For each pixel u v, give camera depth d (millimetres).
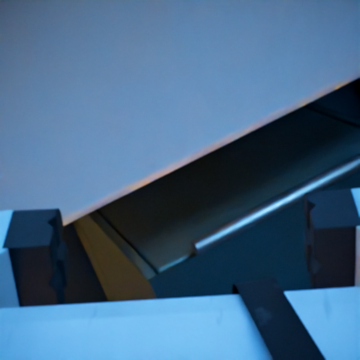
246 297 148
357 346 137
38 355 140
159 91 382
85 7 363
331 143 499
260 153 522
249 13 387
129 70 375
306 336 133
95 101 373
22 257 185
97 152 379
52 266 187
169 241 463
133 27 371
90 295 668
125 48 372
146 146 385
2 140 364
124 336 143
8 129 364
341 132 507
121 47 372
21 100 363
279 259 443
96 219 522
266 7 389
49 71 364
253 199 472
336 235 183
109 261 543
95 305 152
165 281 430
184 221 478
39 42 360
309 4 395
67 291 661
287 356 128
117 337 143
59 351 141
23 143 367
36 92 364
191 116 389
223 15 383
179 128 389
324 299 148
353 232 183
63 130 372
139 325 145
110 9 366
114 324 146
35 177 372
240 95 394
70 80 368
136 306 150
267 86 398
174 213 491
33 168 371
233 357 137
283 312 141
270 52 394
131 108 379
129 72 375
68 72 367
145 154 386
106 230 504
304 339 132
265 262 441
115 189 385
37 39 359
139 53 375
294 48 398
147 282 442
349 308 145
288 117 556
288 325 137
